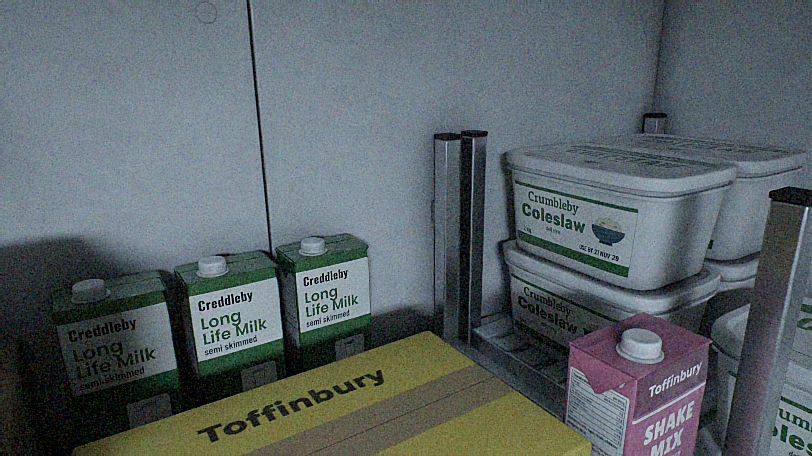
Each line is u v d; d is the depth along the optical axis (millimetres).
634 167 628
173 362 527
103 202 543
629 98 951
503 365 767
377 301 759
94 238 546
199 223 599
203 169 587
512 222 867
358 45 650
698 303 637
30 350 539
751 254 732
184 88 558
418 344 475
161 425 373
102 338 485
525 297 751
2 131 485
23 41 478
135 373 509
